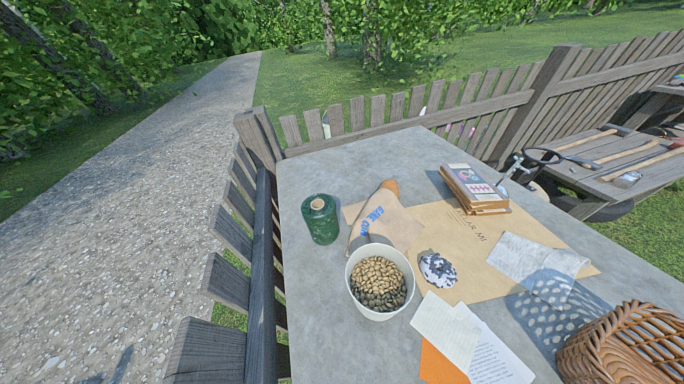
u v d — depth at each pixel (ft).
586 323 1.157
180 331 0.831
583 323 1.158
